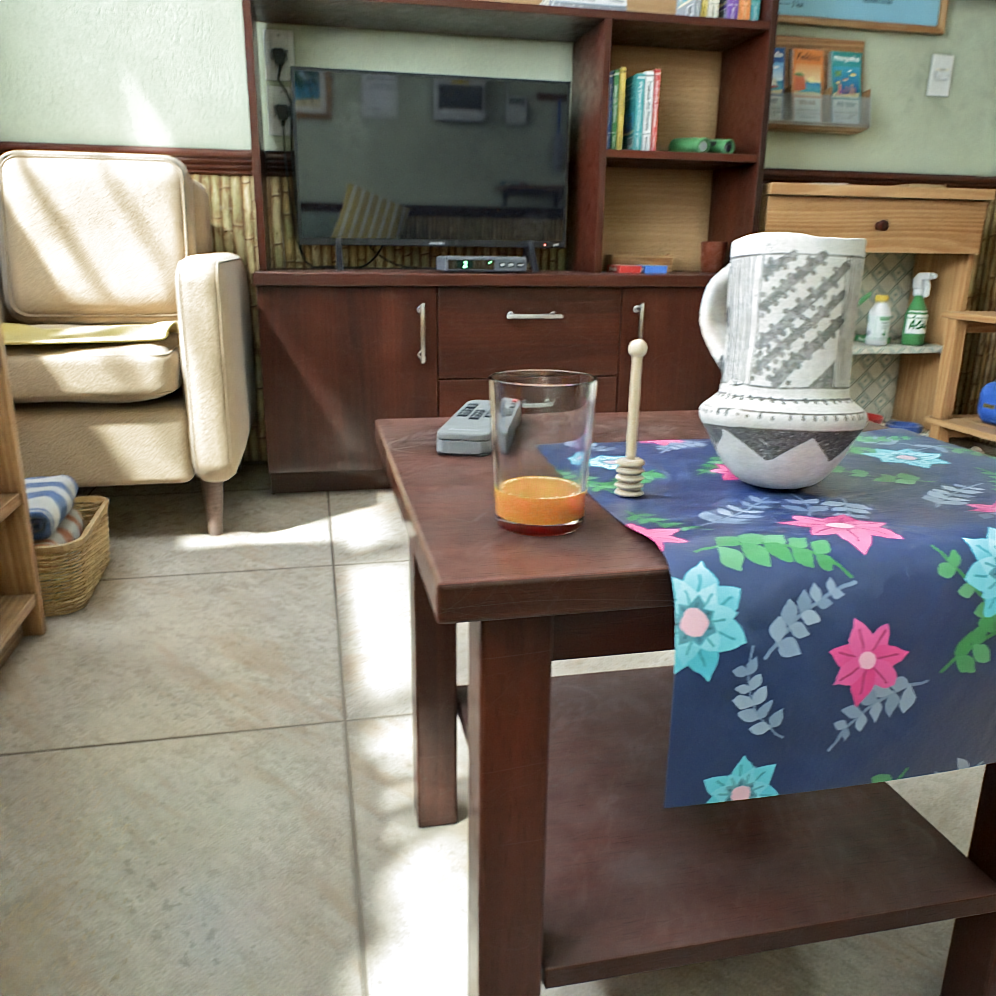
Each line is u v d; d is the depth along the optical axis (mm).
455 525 547
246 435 1988
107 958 770
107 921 812
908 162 2698
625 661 1337
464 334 2134
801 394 586
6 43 2111
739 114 2369
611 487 634
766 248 578
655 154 2226
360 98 2156
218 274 1696
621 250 2549
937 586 507
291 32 2228
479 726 520
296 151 2159
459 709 909
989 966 679
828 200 2366
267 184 2320
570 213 2458
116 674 1277
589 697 932
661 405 2300
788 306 577
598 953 594
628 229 2536
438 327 2116
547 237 2351
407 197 2245
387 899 844
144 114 2216
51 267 1986
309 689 1241
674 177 2522
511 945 568
